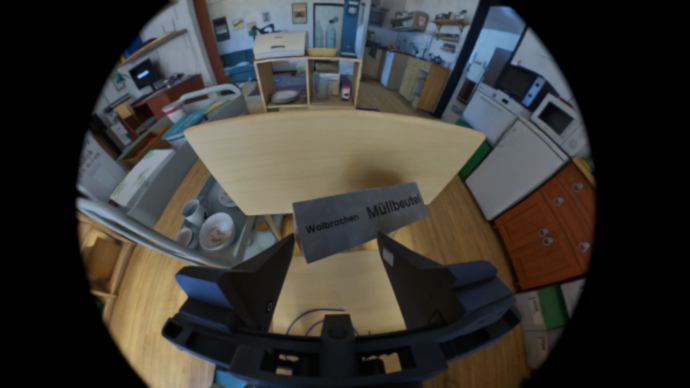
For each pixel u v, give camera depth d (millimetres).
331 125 126
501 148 841
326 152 152
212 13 1954
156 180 153
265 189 189
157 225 836
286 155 148
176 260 723
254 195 197
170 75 1110
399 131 136
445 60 1688
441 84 1864
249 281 62
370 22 2651
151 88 1127
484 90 876
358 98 2432
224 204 518
